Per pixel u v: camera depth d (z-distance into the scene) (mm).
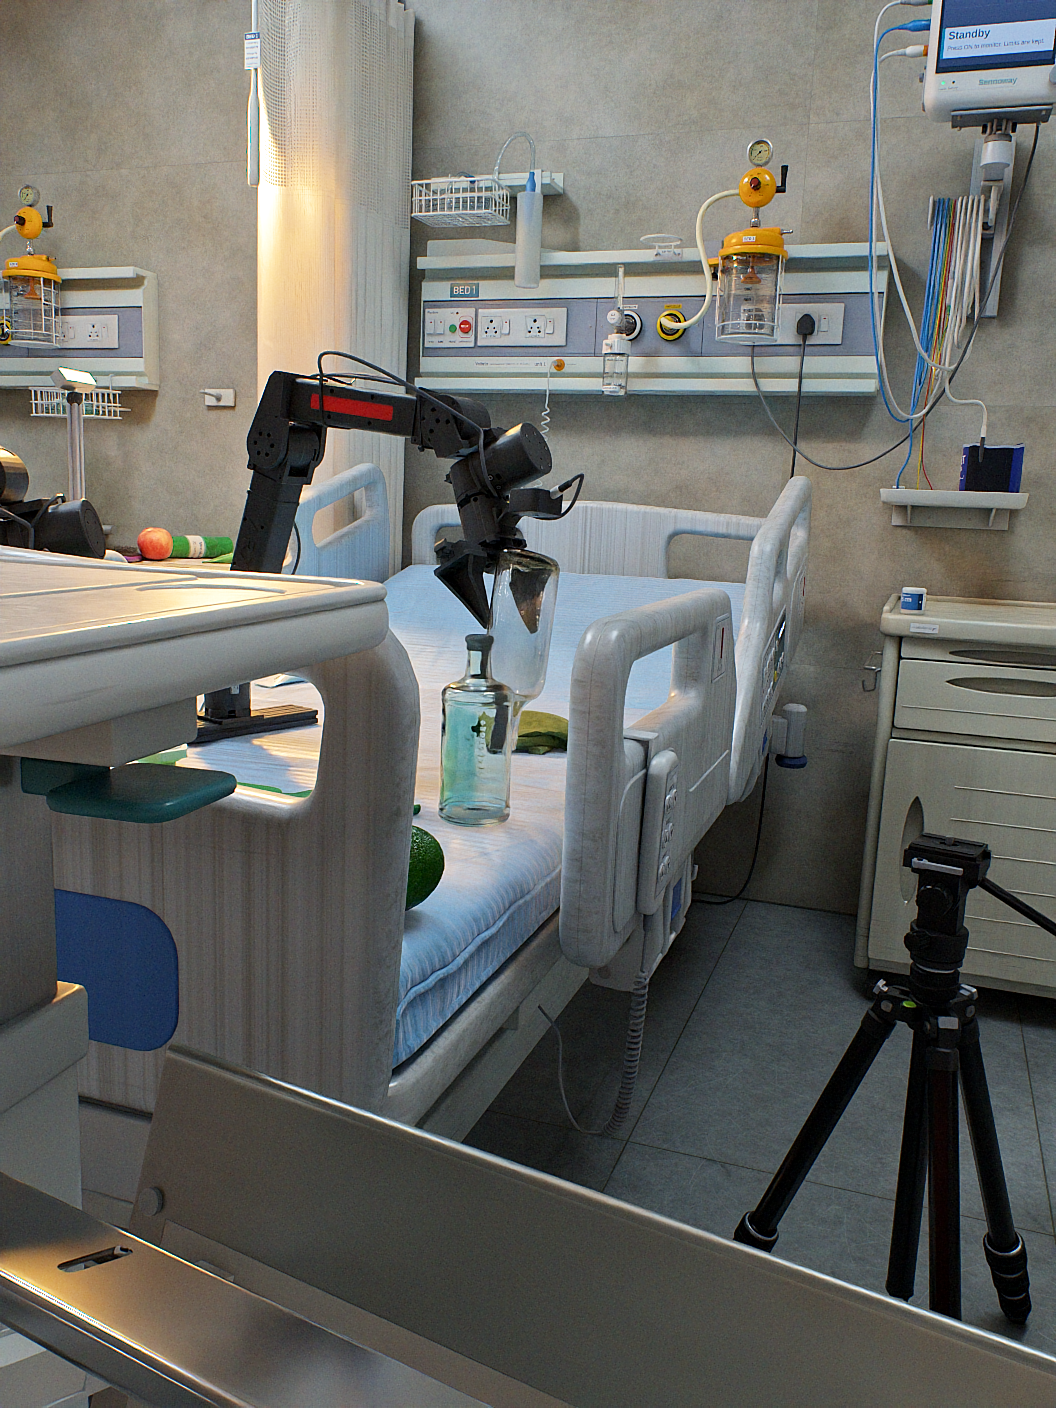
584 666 1010
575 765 1023
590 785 1020
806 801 2792
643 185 2690
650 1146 1752
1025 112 2069
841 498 2654
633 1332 277
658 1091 1918
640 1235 280
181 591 567
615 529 2670
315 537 2617
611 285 2687
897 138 2498
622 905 1094
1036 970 2170
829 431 2640
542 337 2758
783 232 2443
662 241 2696
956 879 1167
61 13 3124
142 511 3290
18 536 1115
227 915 741
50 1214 211
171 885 752
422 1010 864
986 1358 243
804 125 2556
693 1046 2083
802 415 2654
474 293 2797
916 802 2220
